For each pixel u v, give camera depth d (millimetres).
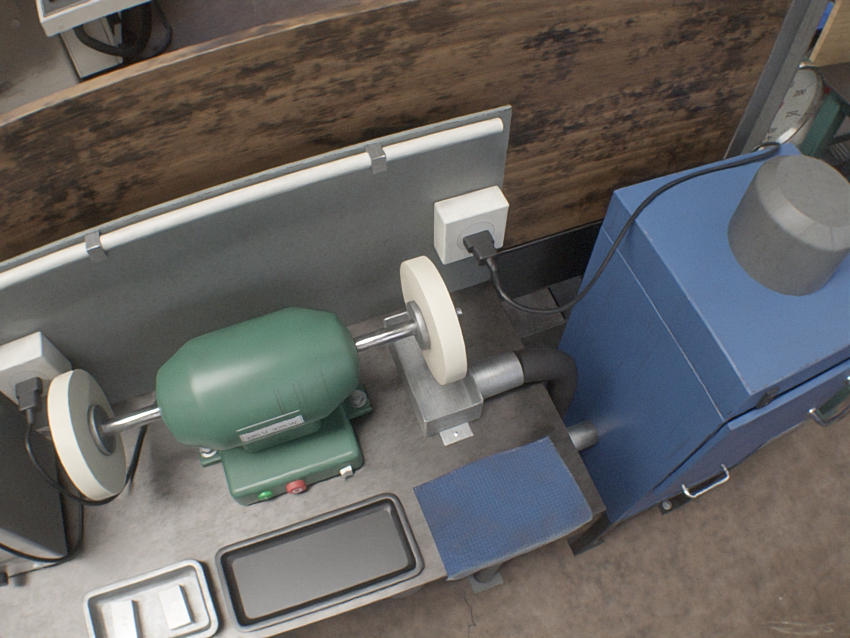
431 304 661
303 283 786
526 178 842
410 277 708
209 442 652
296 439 767
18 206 567
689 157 937
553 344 1667
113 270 640
